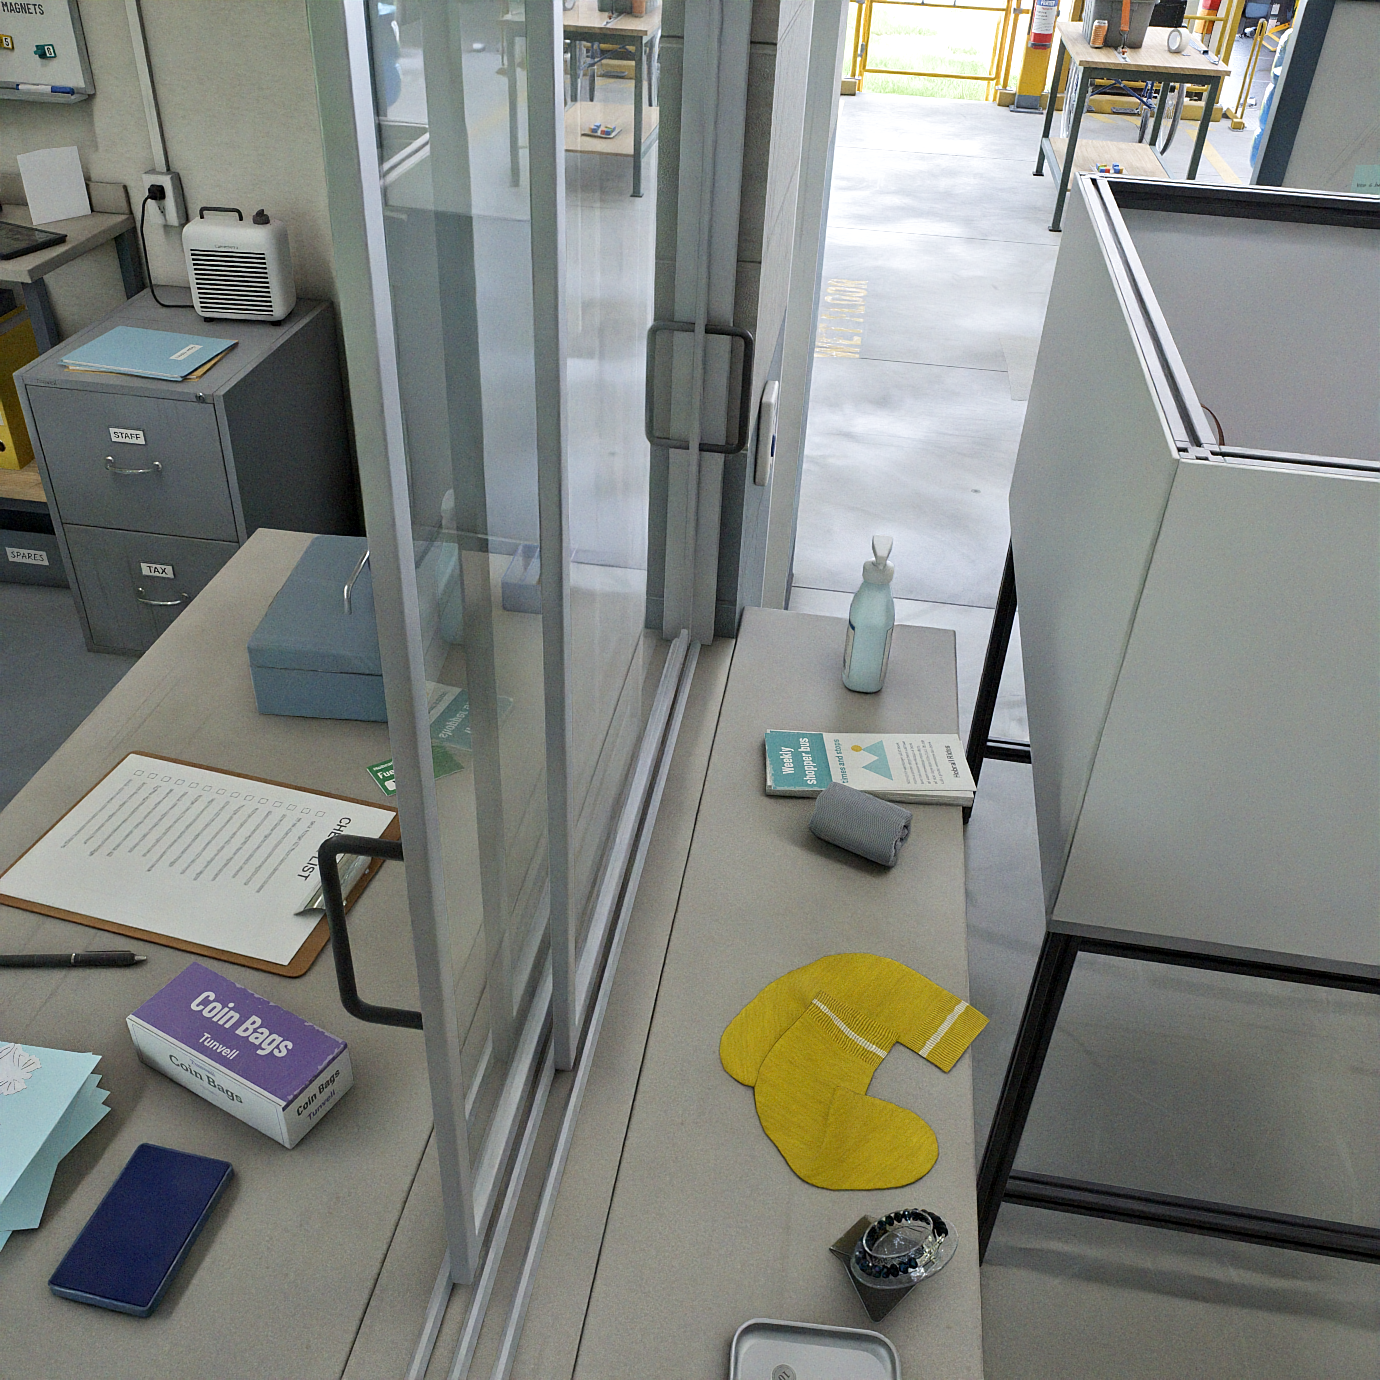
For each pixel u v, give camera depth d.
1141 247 2.092
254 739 1.365
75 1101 0.985
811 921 1.179
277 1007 1.009
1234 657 1.259
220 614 1.561
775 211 1.410
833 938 1.163
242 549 1.692
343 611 1.411
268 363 2.900
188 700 1.416
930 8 17.746
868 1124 0.994
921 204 6.918
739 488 1.452
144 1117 0.981
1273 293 2.099
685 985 1.110
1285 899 1.416
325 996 1.084
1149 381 1.314
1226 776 1.338
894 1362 0.841
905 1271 0.846
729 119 1.213
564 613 0.780
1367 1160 2.115
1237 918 1.442
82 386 2.743
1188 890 1.431
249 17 2.867
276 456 2.998
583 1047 1.047
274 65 2.917
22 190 3.153
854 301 5.561
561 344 0.687
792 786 1.313
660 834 1.268
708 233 1.254
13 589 3.380
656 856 1.242
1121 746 1.338
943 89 12.678
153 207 3.098
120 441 2.803
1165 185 1.999
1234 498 1.169
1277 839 1.373
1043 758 1.641
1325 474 1.146
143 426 2.777
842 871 1.235
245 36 2.891
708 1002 1.096
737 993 1.105
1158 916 1.459
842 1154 0.966
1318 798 1.335
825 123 2.561
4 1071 0.981
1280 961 1.475
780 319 1.725
